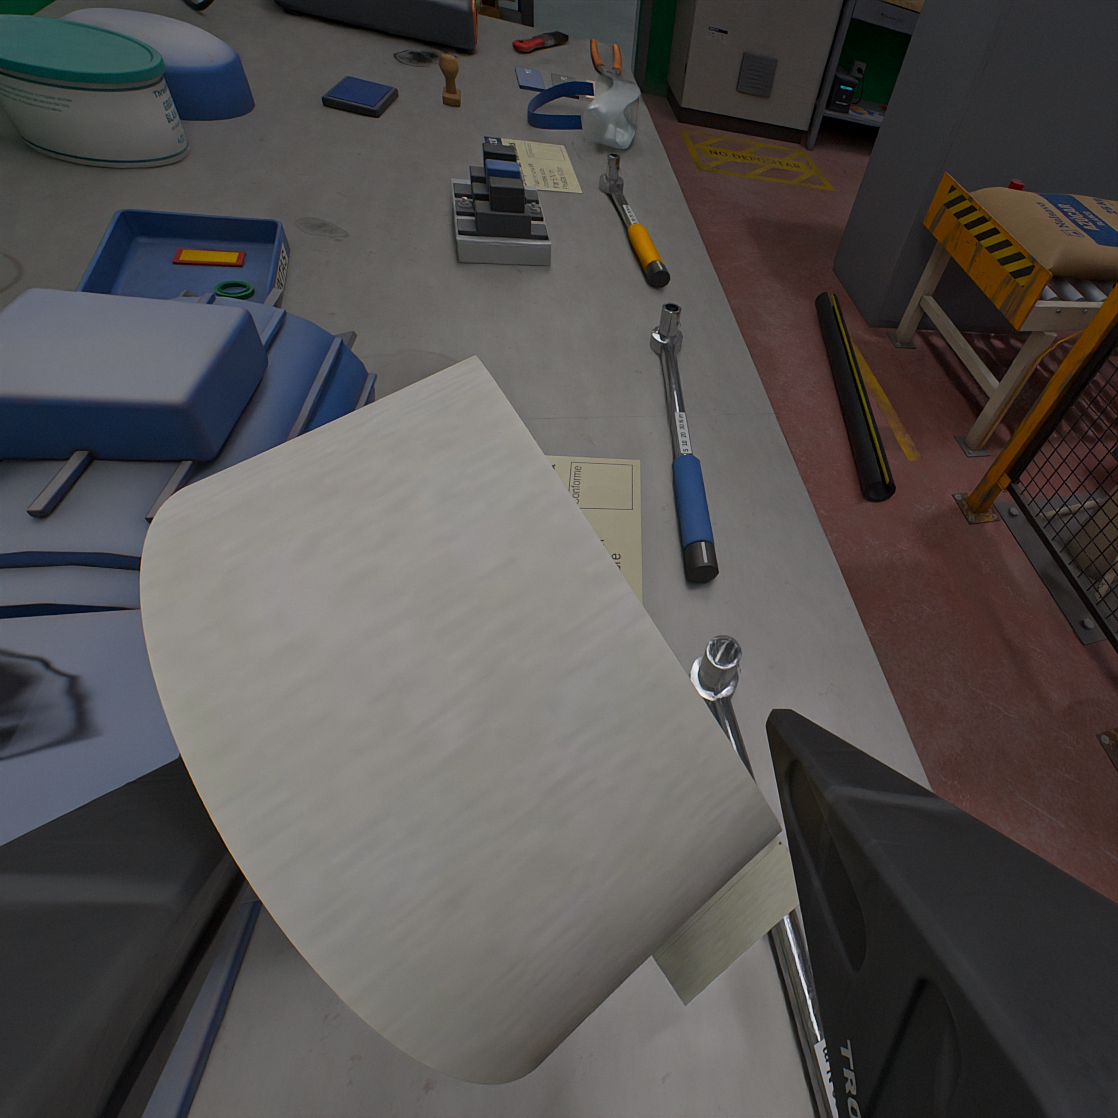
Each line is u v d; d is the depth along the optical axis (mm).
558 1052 278
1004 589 1770
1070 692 1586
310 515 62
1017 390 1997
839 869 73
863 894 67
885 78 4247
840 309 2449
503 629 59
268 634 56
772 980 315
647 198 876
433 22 1012
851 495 1860
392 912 53
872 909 65
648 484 515
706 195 3036
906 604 1634
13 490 247
